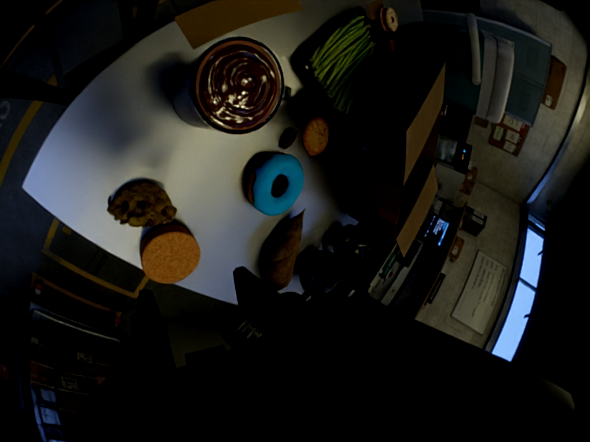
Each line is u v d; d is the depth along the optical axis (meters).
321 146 0.333
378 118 0.391
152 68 0.112
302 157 0.323
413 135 0.225
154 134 0.149
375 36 0.291
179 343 1.111
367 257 2.258
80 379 0.300
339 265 0.449
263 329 0.093
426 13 0.765
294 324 0.051
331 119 0.329
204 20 0.113
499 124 1.288
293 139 0.270
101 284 0.734
